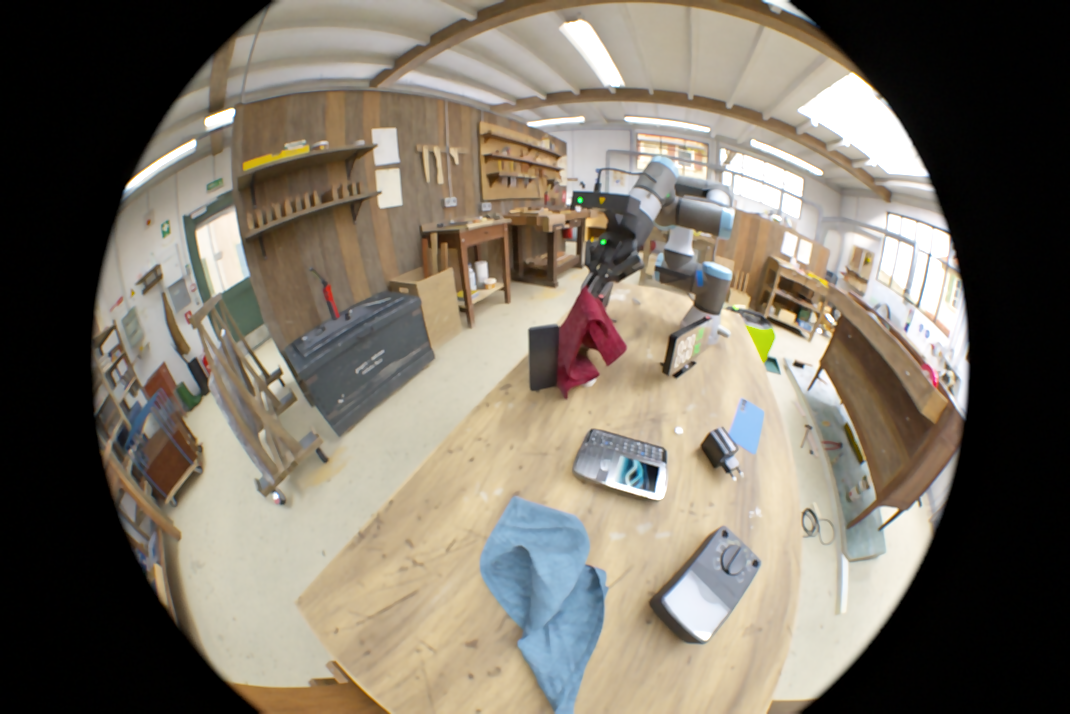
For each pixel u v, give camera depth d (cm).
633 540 24.5
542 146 252.4
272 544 56.0
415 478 32.1
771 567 15.4
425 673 10.8
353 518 80.9
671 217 40.0
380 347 130.5
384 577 19.8
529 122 358.4
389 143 119.1
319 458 103.3
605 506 28.7
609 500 29.4
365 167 114.4
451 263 222.3
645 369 51.4
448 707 7.5
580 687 10.3
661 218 41.9
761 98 93.6
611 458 32.7
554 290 282.4
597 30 88.3
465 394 147.9
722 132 253.0
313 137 71.6
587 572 20.9
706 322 46.7
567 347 41.8
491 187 222.9
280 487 82.5
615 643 14.3
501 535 25.9
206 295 120.3
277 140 52.4
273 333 98.9
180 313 84.7
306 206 79.1
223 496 60.6
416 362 157.5
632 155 397.7
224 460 80.6
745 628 10.3
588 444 35.0
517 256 287.7
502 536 25.8
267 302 90.6
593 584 19.9
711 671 7.5
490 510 28.8
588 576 20.4
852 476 54.2
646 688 8.6
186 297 87.8
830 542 39.1
